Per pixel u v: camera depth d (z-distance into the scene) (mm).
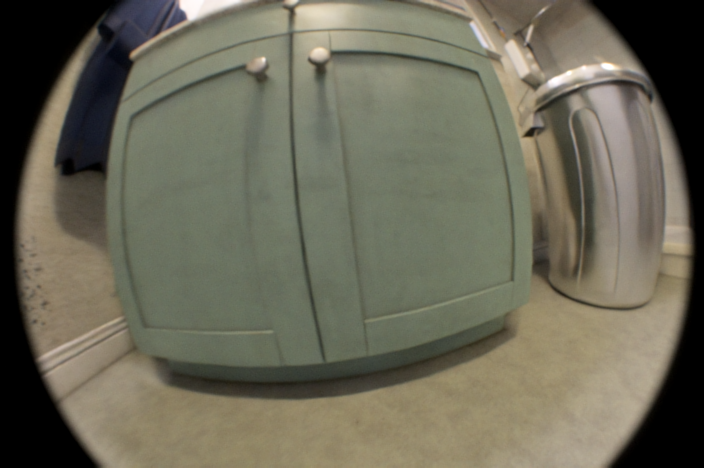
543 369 201
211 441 148
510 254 280
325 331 244
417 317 258
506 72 650
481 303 271
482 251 270
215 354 228
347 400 264
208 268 225
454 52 229
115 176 176
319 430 202
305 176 224
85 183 205
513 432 126
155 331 211
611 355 124
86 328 177
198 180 212
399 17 210
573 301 340
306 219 229
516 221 268
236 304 234
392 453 155
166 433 127
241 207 224
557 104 265
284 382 312
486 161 259
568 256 362
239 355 233
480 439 139
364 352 254
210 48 178
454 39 226
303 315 239
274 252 228
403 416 215
